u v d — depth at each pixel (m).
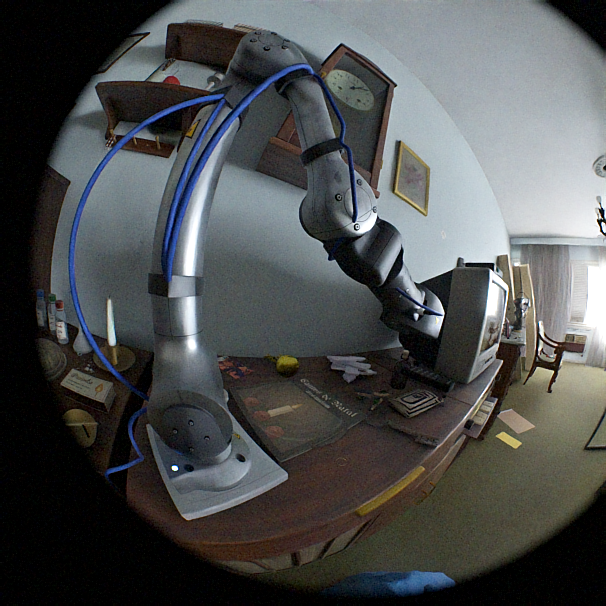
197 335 0.102
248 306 0.425
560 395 1.051
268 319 0.460
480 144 1.521
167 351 0.077
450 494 0.394
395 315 0.312
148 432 0.060
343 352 0.623
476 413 0.461
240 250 0.408
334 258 0.232
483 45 0.424
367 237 0.207
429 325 0.320
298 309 0.516
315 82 0.136
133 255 0.221
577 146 0.737
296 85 0.126
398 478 0.133
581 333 1.978
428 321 0.321
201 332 0.109
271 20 0.236
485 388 0.393
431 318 0.326
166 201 0.078
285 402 0.265
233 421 0.165
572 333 2.169
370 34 0.598
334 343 0.598
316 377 0.401
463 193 1.327
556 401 0.972
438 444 0.198
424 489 0.277
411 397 0.325
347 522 0.086
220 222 0.369
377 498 0.102
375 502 0.095
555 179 1.385
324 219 0.170
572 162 0.966
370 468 0.151
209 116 0.081
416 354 0.572
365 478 0.133
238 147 0.366
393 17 0.411
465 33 0.385
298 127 0.159
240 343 0.408
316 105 0.147
